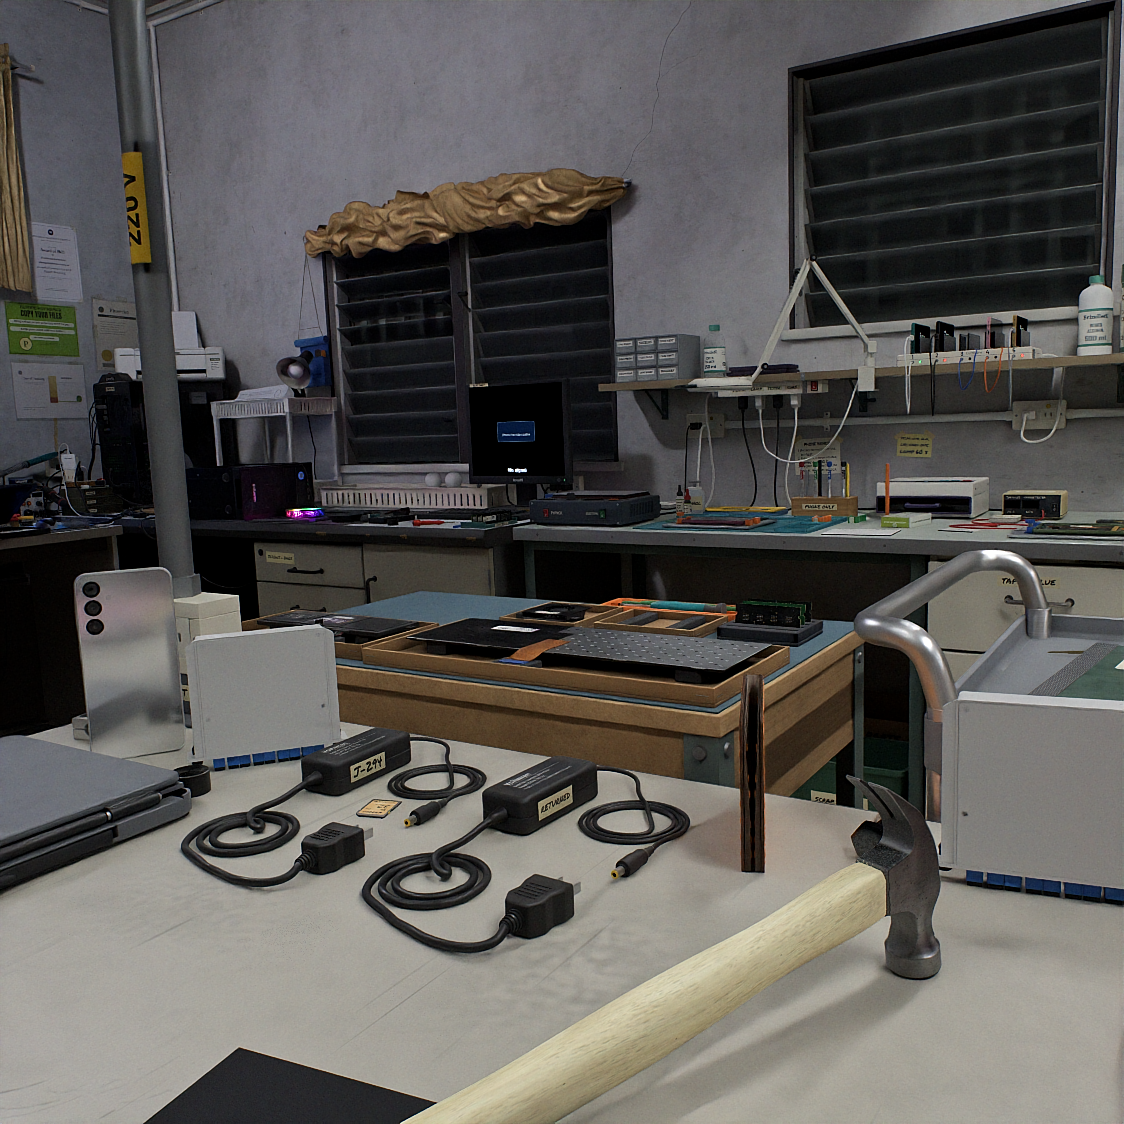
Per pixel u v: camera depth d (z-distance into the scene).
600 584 3.182
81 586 0.873
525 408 3.086
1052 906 0.577
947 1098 0.420
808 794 2.406
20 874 0.651
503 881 0.634
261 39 3.817
